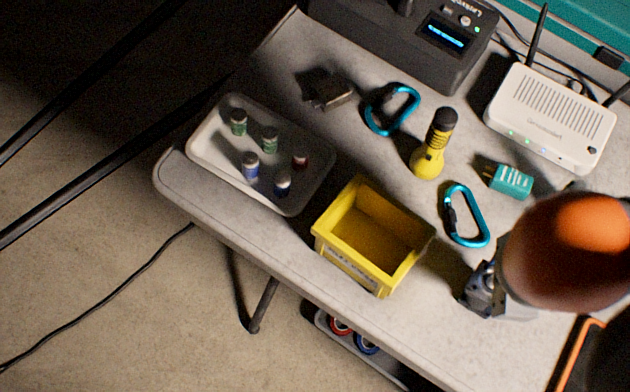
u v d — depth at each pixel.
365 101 1.256
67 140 2.011
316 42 1.299
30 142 2.001
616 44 1.706
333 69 1.278
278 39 1.296
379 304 1.110
